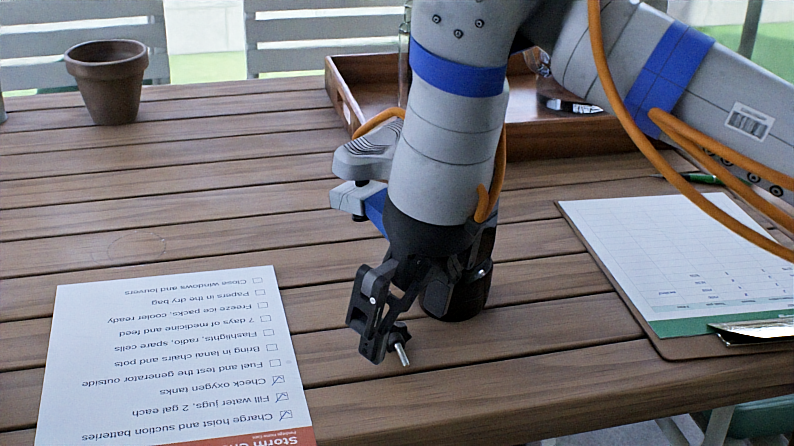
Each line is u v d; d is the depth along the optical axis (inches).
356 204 28.26
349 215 40.61
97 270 36.00
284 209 41.02
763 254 38.02
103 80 47.16
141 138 47.79
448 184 24.82
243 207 41.10
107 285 34.97
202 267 36.40
